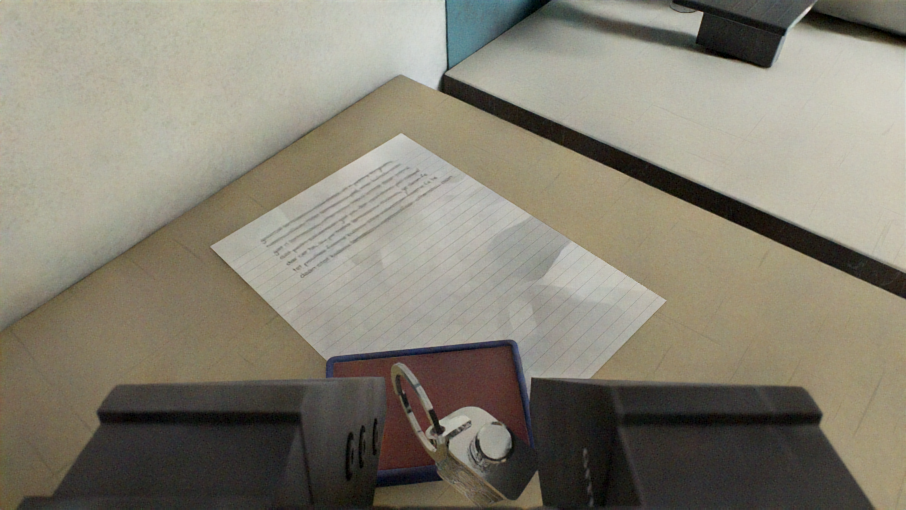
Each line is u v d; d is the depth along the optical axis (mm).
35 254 409
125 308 419
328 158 519
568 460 113
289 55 496
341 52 537
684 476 73
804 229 497
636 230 456
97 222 432
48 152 386
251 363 388
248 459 75
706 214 466
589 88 631
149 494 71
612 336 394
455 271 433
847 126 581
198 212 480
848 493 71
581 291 419
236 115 482
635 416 79
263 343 398
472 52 682
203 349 396
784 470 74
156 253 452
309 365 386
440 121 550
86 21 369
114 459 76
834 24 704
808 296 413
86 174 411
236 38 452
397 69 603
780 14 568
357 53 553
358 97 579
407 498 330
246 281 432
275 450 77
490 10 673
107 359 392
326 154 523
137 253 452
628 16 727
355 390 122
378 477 323
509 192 487
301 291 425
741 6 580
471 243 451
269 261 443
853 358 381
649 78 641
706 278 425
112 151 418
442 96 575
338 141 534
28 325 412
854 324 397
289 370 384
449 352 374
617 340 392
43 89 368
